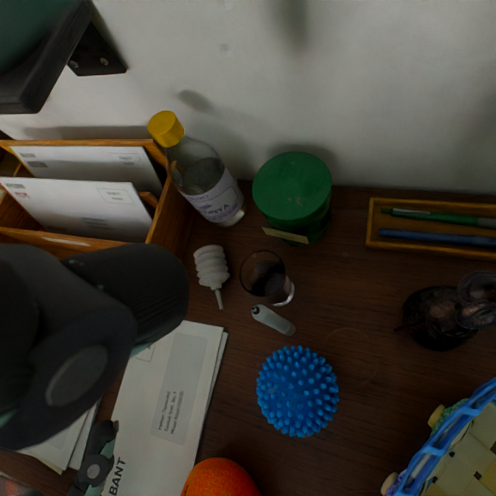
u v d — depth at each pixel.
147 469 0.312
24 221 0.460
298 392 0.245
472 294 0.188
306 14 0.203
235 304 0.359
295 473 0.284
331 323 0.323
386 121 0.275
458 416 0.182
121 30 0.248
